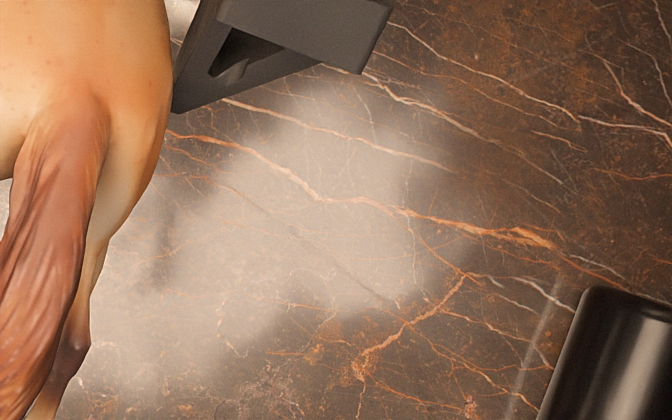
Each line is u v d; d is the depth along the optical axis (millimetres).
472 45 763
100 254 374
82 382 763
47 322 325
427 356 763
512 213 763
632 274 763
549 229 763
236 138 763
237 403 763
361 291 763
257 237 763
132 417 763
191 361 763
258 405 763
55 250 323
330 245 763
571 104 763
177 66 372
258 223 763
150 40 349
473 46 763
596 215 763
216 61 364
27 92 334
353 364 763
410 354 763
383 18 328
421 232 763
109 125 337
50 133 330
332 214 763
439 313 763
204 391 763
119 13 345
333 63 334
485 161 763
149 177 358
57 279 324
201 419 763
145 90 344
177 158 763
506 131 763
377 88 763
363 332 763
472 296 763
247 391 763
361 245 763
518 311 763
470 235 763
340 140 763
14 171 332
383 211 763
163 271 763
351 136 763
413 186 763
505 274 763
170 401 763
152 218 763
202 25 350
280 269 763
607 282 763
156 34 351
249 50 357
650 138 763
